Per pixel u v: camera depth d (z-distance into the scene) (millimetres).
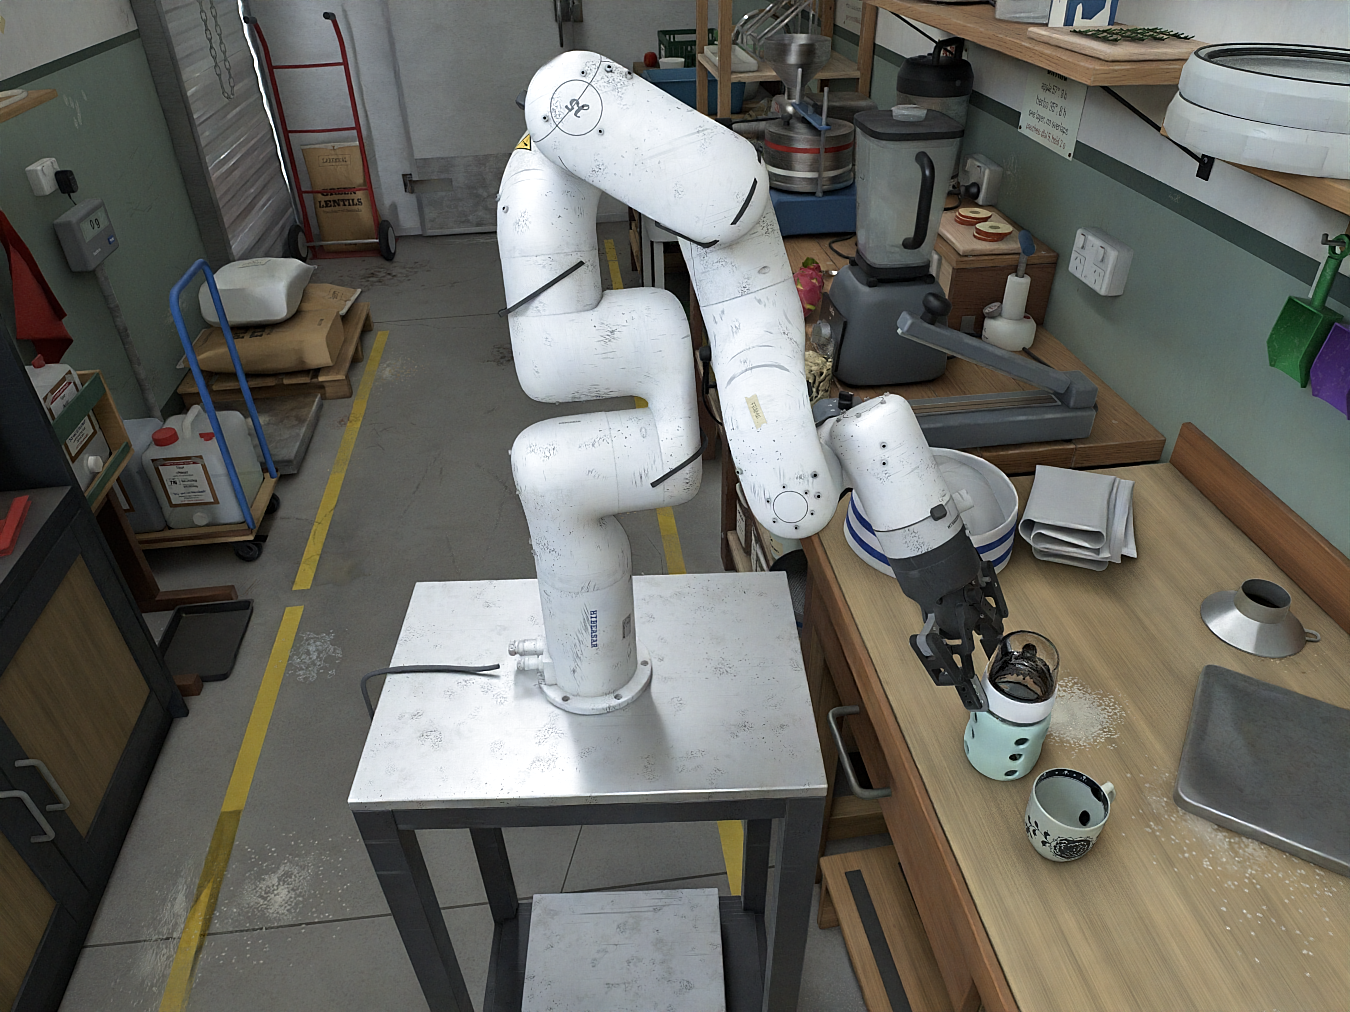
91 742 1670
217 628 2304
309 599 2397
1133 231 1370
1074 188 1520
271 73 4043
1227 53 916
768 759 881
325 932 1629
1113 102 1385
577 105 640
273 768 1939
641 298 773
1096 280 1423
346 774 1924
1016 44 1187
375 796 852
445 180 4618
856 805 1620
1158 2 1252
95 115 2784
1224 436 1213
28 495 1651
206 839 1792
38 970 1425
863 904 1451
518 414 3199
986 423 1278
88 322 2662
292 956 1592
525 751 894
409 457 2976
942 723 919
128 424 2455
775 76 2395
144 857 1758
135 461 2334
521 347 767
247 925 1640
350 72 4347
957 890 768
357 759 1957
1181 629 1024
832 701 1396
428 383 3408
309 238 4488
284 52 4255
